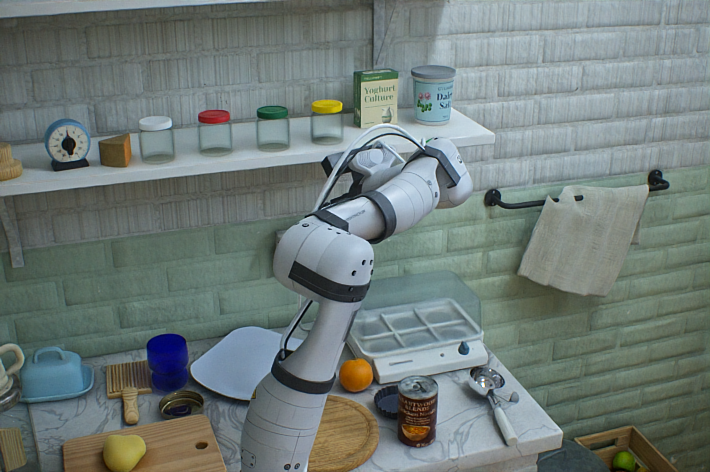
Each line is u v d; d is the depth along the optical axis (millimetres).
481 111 1933
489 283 2126
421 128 1720
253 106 1759
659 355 2423
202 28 1664
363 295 1008
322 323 977
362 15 1758
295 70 1758
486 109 1935
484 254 2089
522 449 1583
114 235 1771
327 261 966
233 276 1892
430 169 1180
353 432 1572
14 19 1545
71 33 1588
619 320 2318
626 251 2104
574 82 1982
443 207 1241
